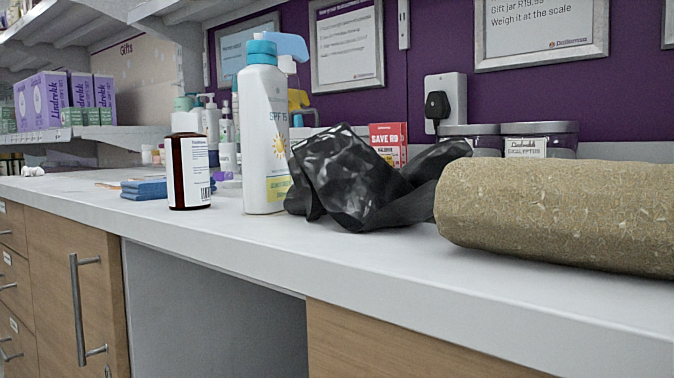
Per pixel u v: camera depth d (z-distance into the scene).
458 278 0.266
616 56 0.780
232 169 1.131
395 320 0.283
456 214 0.300
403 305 0.277
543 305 0.222
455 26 0.980
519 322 0.228
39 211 0.889
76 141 2.283
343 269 0.310
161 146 1.330
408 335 0.291
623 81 0.776
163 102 1.791
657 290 0.237
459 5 0.970
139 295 0.674
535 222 0.268
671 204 0.230
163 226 0.494
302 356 0.886
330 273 0.319
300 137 0.749
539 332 0.221
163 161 1.340
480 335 0.243
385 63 1.115
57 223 0.811
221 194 0.709
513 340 0.231
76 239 0.744
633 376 0.195
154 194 0.668
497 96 0.930
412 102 1.073
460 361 0.267
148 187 0.663
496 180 0.288
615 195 0.246
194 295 0.731
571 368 0.213
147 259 0.679
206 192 0.566
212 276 0.750
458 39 0.978
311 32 1.265
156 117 1.845
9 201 1.066
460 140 0.456
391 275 0.283
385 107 1.129
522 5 0.875
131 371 0.682
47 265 0.884
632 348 0.194
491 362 0.253
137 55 1.914
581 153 0.820
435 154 0.465
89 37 2.101
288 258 0.350
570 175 0.265
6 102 3.544
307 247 0.352
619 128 0.787
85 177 1.158
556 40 0.839
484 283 0.256
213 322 0.756
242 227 0.440
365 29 1.143
